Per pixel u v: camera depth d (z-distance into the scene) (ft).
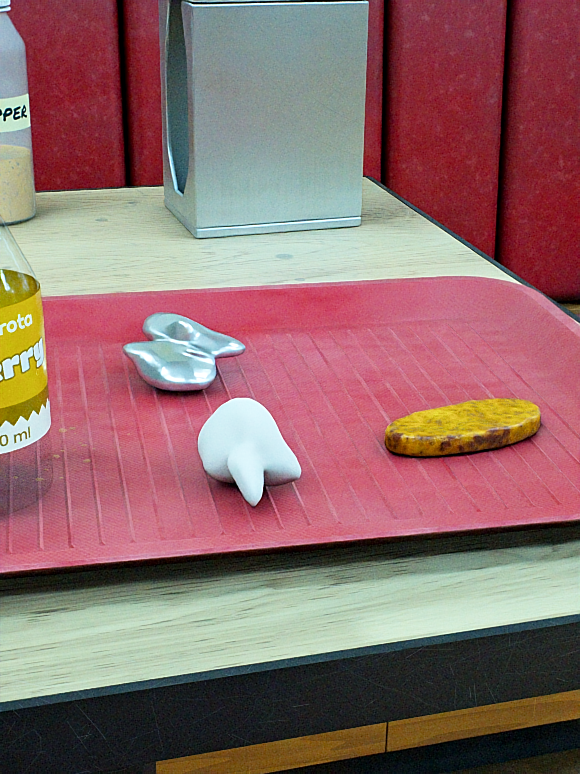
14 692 1.313
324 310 2.389
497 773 4.860
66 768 1.330
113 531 1.618
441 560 1.577
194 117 2.837
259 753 4.358
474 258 2.830
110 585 1.512
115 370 2.142
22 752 1.307
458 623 1.444
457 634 1.421
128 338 2.290
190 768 4.301
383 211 3.218
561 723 4.924
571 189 5.296
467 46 4.970
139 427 1.919
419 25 4.889
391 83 4.960
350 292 2.412
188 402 2.016
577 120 5.202
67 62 4.573
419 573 1.547
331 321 2.381
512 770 4.877
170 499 1.703
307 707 1.387
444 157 5.093
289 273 2.707
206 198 2.918
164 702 1.332
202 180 2.898
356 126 2.971
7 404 1.582
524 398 2.048
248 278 2.670
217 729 1.365
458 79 5.003
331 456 1.833
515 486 1.750
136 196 3.335
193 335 2.083
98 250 2.854
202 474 1.774
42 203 3.253
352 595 1.498
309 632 1.424
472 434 1.831
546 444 1.883
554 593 1.508
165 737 1.350
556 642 1.451
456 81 5.004
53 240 2.927
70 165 4.694
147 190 3.400
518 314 2.354
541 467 1.809
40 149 4.646
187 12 2.785
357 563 1.568
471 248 2.902
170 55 3.095
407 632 1.426
